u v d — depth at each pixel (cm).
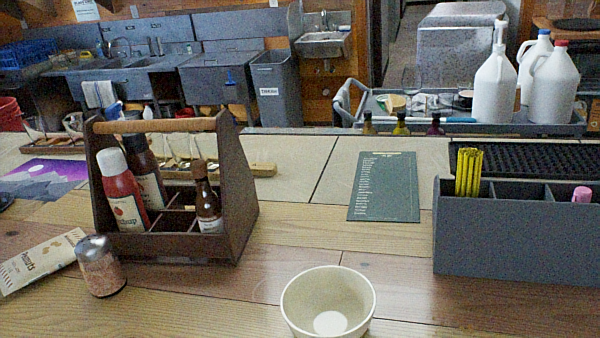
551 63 146.6
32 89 380.7
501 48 149.0
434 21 320.4
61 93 412.3
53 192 103.2
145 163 76.9
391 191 87.8
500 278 62.8
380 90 202.2
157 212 79.0
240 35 372.7
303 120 398.9
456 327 56.2
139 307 65.3
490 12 310.1
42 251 75.9
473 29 310.9
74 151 124.0
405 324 57.5
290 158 106.9
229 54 370.7
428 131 152.2
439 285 63.3
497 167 91.6
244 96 341.3
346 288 60.9
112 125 70.4
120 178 69.6
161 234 70.5
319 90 380.1
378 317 59.1
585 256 57.4
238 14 363.8
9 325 64.3
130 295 67.9
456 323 56.7
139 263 74.7
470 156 57.3
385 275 66.4
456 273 64.5
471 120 159.7
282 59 369.9
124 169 70.2
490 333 54.7
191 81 346.9
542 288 60.5
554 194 61.5
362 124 167.0
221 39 379.8
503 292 60.7
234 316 61.9
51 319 64.7
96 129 71.0
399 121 153.1
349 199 87.2
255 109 406.1
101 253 64.7
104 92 366.8
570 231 56.2
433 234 69.8
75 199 98.9
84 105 394.7
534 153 94.8
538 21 290.9
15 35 435.1
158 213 79.0
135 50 403.8
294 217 83.3
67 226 88.5
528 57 166.0
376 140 111.4
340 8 340.7
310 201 88.1
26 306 67.8
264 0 352.8
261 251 74.8
